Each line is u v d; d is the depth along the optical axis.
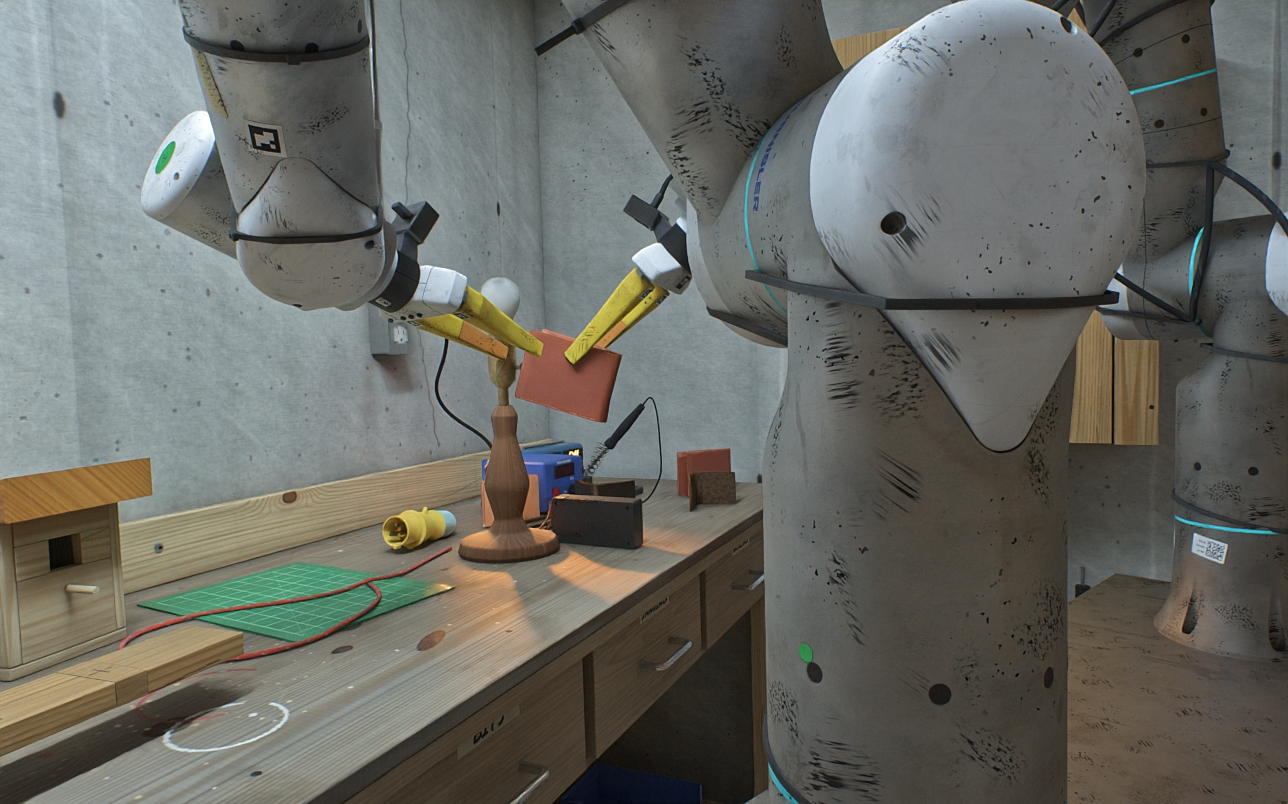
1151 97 0.789
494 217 1.789
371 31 1.425
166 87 1.099
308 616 0.909
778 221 0.329
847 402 0.300
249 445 1.216
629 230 1.879
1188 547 0.831
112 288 1.032
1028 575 0.300
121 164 1.043
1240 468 0.784
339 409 1.378
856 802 0.311
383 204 1.454
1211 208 0.787
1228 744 0.615
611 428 1.931
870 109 0.268
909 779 0.301
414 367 1.550
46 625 0.779
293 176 0.530
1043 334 0.282
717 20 0.341
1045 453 0.302
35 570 0.769
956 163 0.270
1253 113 1.393
